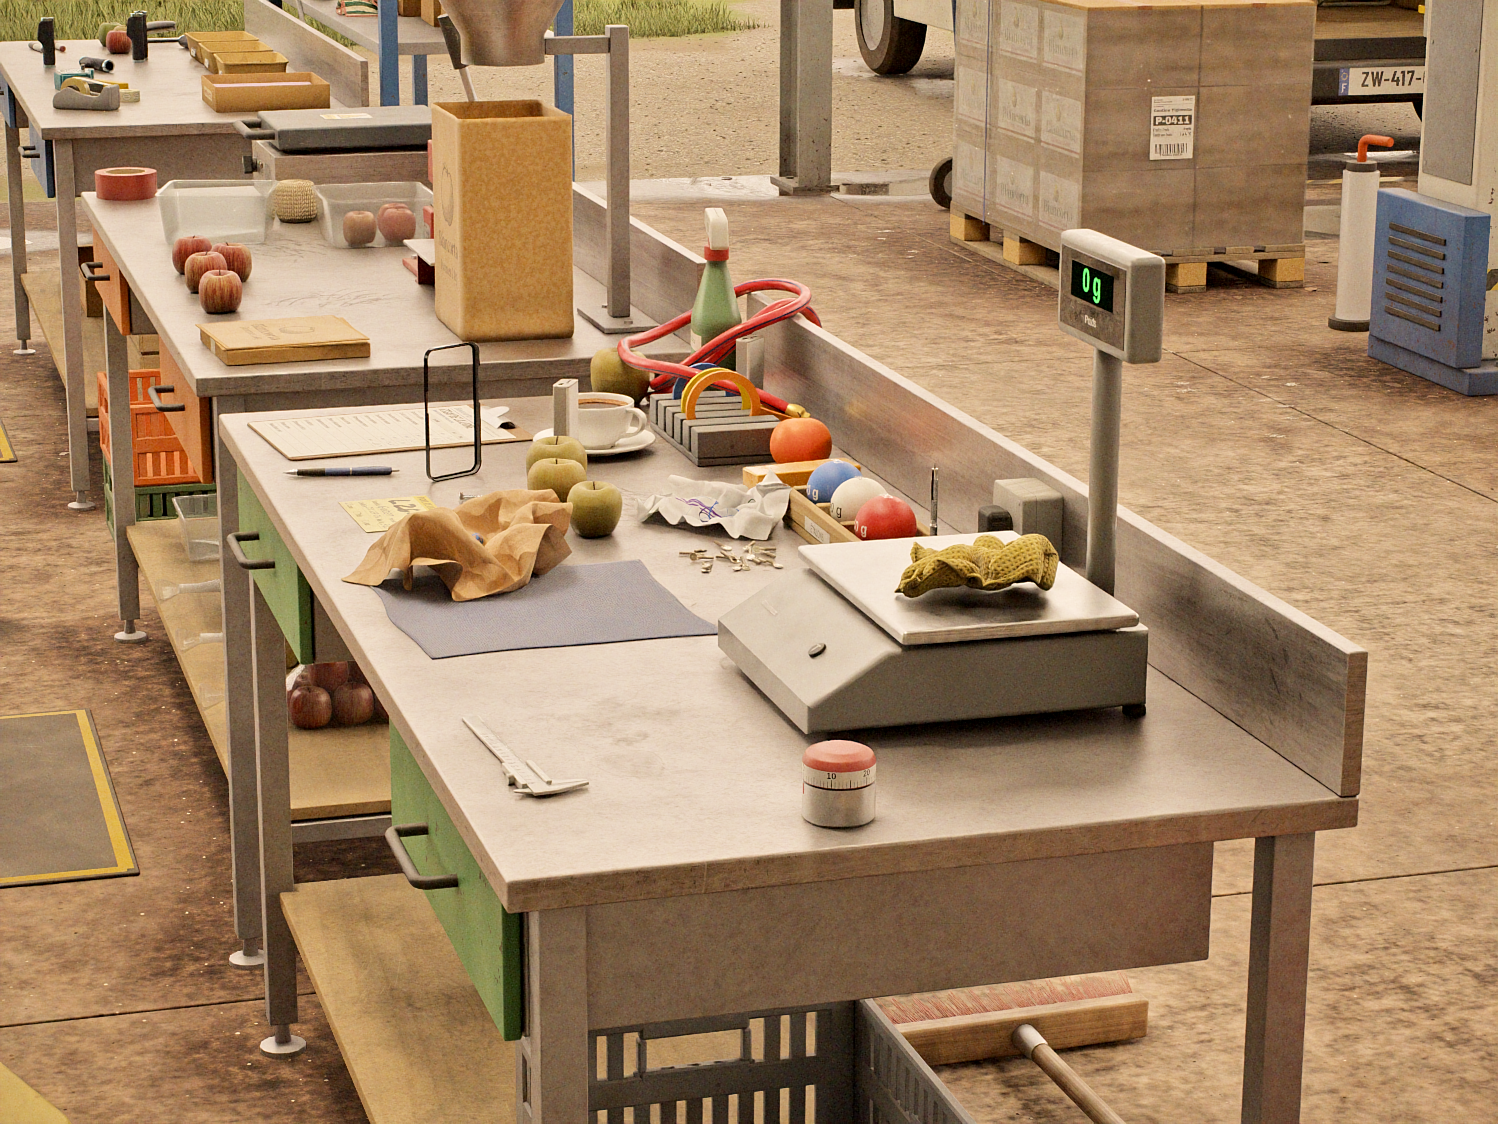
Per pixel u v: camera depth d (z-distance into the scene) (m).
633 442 3.960
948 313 9.823
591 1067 3.426
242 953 4.663
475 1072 3.717
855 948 2.674
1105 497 2.982
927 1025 4.292
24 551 6.969
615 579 3.357
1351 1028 4.449
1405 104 15.303
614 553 3.466
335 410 4.179
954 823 2.620
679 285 4.657
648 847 2.562
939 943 2.696
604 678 3.013
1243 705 2.862
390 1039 3.809
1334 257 10.884
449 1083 3.686
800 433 3.807
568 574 3.376
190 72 8.175
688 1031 3.445
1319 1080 4.278
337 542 3.508
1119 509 3.133
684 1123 3.584
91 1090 4.231
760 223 11.570
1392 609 6.557
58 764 5.528
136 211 5.862
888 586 2.944
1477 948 4.742
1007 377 8.866
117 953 4.701
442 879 2.758
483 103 4.768
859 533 3.388
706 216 4.157
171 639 5.495
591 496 3.513
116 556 6.256
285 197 5.714
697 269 4.556
